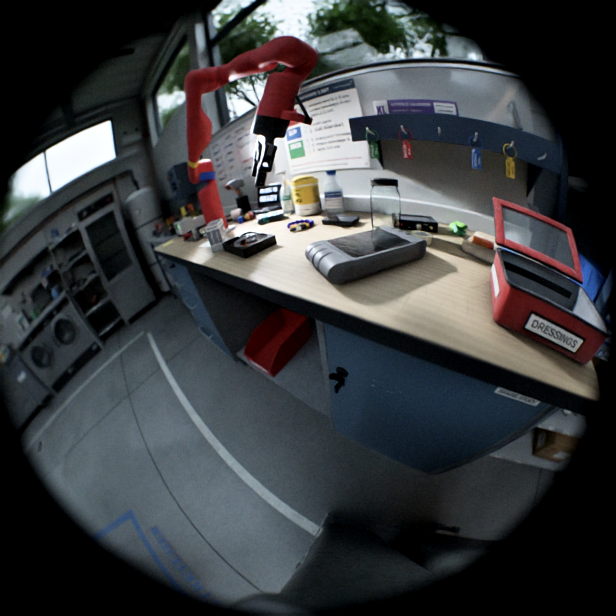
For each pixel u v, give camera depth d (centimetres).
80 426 76.4
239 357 117.3
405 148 33.9
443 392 26.5
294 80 20.6
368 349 33.9
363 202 68.1
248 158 91.3
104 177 141.3
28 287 80.0
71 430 69.0
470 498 32.6
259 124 27.9
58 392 102.5
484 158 30.7
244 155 91.4
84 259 157.6
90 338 151.4
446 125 23.9
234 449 82.3
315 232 55.9
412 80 27.3
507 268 21.3
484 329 18.1
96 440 71.1
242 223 88.4
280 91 22.1
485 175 33.9
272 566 27.9
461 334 18.8
